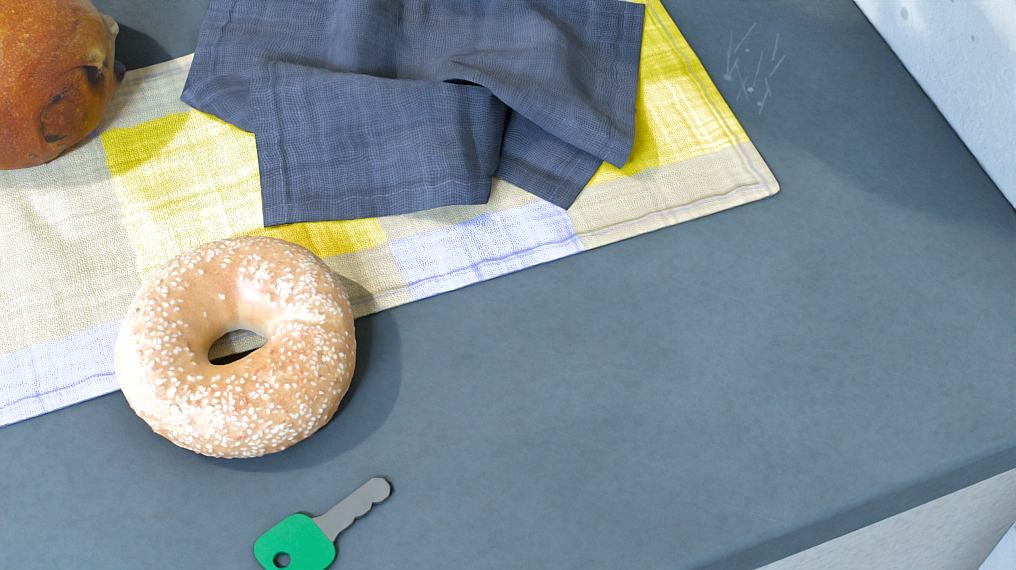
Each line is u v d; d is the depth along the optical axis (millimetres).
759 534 473
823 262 544
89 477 470
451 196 534
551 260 536
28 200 538
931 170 577
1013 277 545
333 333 483
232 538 460
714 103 590
